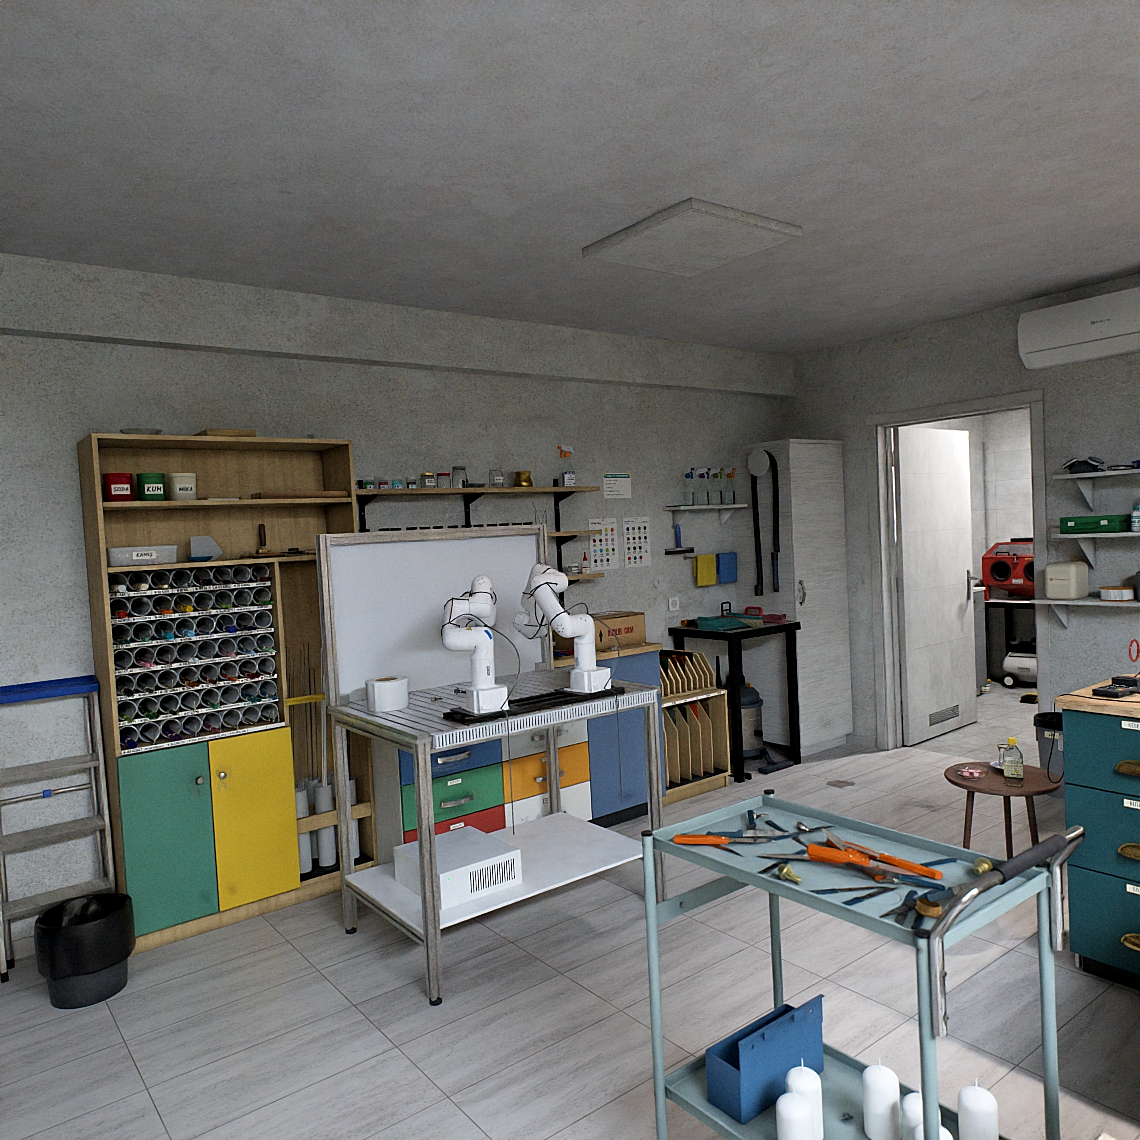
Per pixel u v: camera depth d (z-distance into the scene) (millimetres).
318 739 4013
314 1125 2278
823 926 3227
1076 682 4656
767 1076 1889
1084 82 2329
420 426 4351
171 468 3625
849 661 5725
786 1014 1928
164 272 3496
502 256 3501
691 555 5522
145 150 2433
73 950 2900
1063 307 4415
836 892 1644
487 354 4454
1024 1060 2398
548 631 3944
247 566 3654
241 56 1993
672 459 5416
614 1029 2635
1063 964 2886
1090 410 4513
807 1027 1972
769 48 2071
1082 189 3113
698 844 1928
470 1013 2764
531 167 2666
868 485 5544
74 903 3129
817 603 5516
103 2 1780
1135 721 2603
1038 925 1659
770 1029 1883
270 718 3638
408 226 3114
